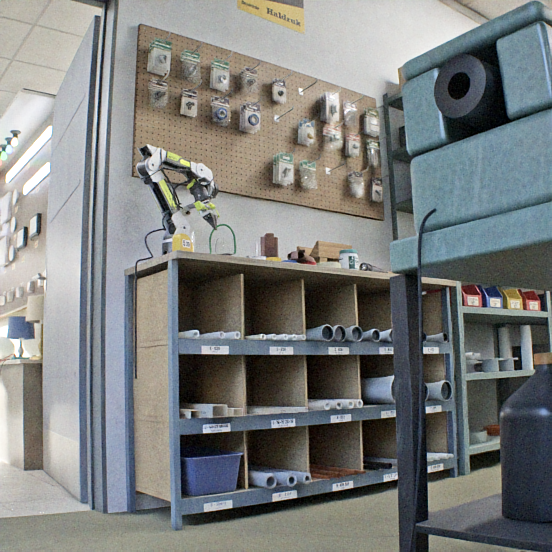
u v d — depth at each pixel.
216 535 1.898
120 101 2.521
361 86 3.412
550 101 0.936
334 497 2.491
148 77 2.590
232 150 2.793
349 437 2.583
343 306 2.684
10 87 5.254
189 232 2.625
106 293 2.366
